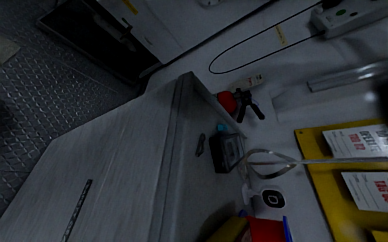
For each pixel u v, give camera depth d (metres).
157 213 0.120
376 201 0.243
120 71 1.079
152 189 0.136
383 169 0.266
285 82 0.480
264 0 0.702
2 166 0.545
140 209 0.133
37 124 0.654
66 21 0.840
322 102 0.377
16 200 0.469
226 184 0.248
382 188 0.246
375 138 0.275
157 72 1.223
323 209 0.287
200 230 0.155
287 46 0.515
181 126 0.156
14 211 0.413
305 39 0.486
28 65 0.677
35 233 0.249
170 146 0.151
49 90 0.721
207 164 0.206
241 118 0.444
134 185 0.155
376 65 0.303
